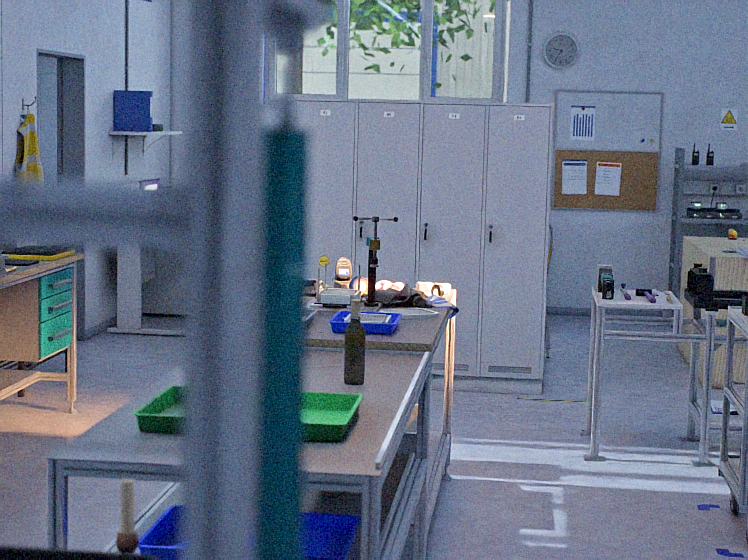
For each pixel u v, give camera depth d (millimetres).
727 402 6051
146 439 3511
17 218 866
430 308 5784
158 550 3647
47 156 12580
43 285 7172
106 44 10476
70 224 850
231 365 848
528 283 8513
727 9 11754
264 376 1079
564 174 12053
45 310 7216
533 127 8402
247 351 851
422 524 4909
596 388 6944
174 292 11438
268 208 1062
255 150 856
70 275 7592
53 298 7332
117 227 847
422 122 8476
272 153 1056
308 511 4178
